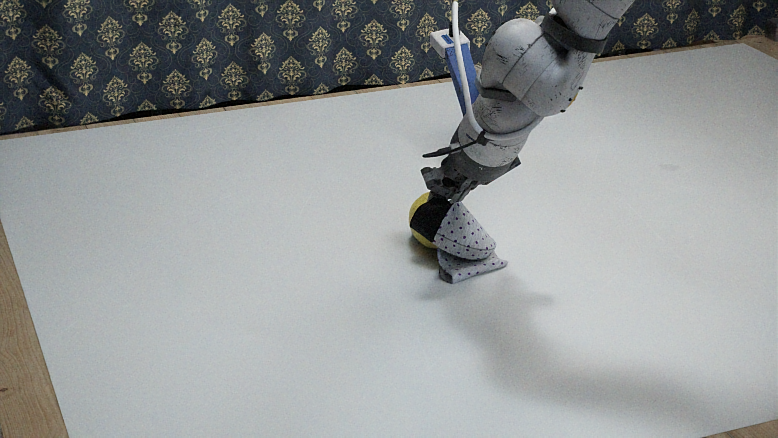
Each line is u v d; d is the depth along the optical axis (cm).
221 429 138.8
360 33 231.7
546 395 144.8
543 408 142.5
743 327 158.3
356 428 139.0
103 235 180.4
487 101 142.3
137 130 215.3
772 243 178.6
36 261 173.4
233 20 222.5
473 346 154.1
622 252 176.0
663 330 157.5
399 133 214.4
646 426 139.5
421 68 237.6
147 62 220.3
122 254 175.2
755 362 151.1
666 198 191.7
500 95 140.7
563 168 201.6
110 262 173.1
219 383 146.8
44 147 208.7
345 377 148.0
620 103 227.1
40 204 189.4
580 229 182.3
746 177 198.6
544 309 162.1
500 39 135.5
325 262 173.2
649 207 188.9
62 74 213.5
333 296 164.9
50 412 141.8
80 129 215.9
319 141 211.2
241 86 227.6
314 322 159.1
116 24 215.8
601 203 190.1
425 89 233.3
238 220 184.7
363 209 188.1
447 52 155.4
